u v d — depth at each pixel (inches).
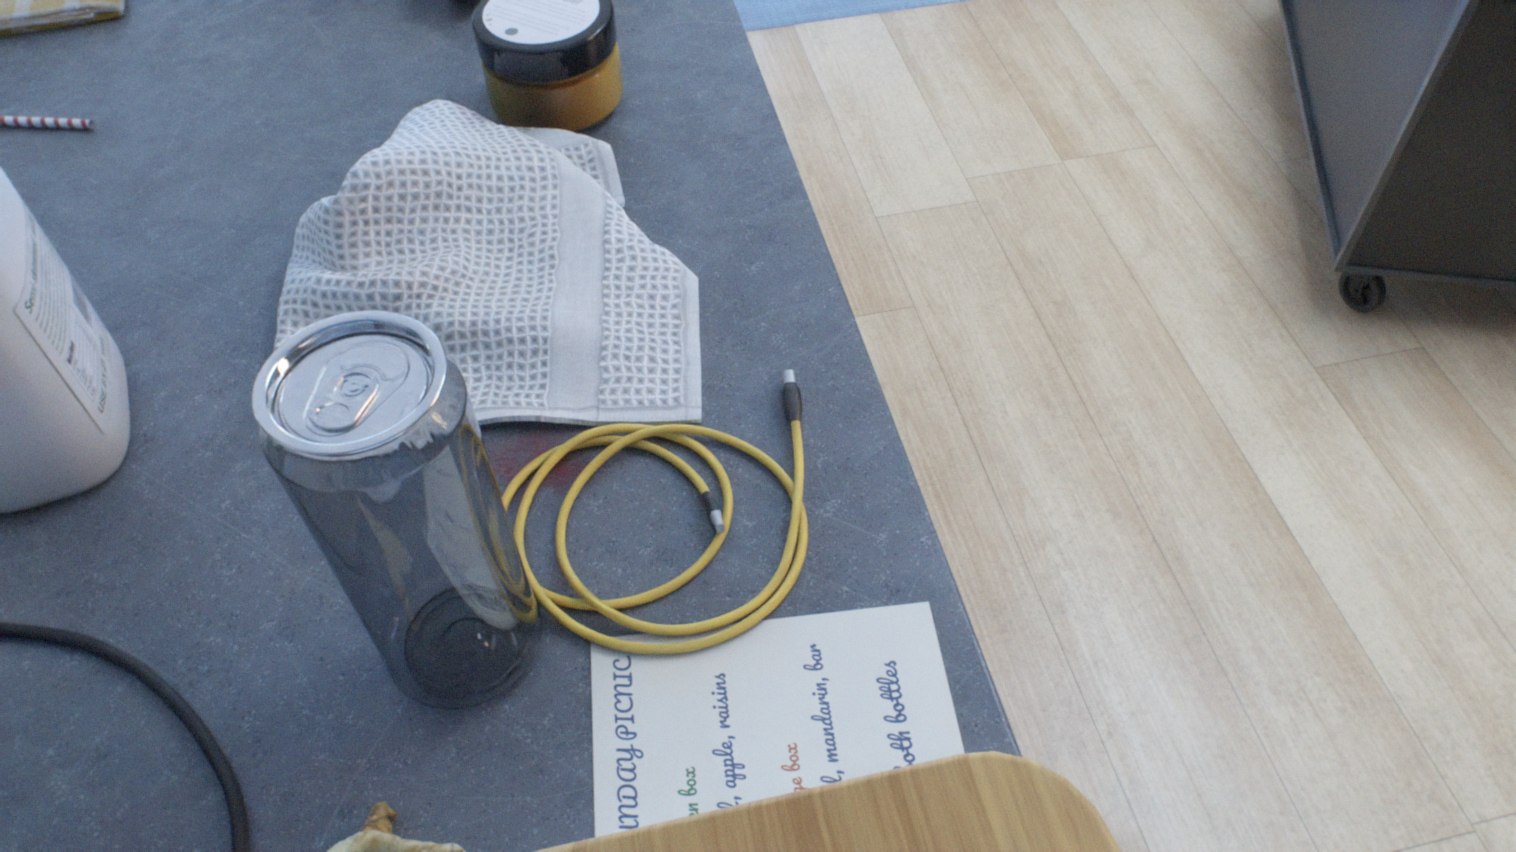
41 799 17.79
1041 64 92.57
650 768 17.96
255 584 20.21
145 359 23.64
